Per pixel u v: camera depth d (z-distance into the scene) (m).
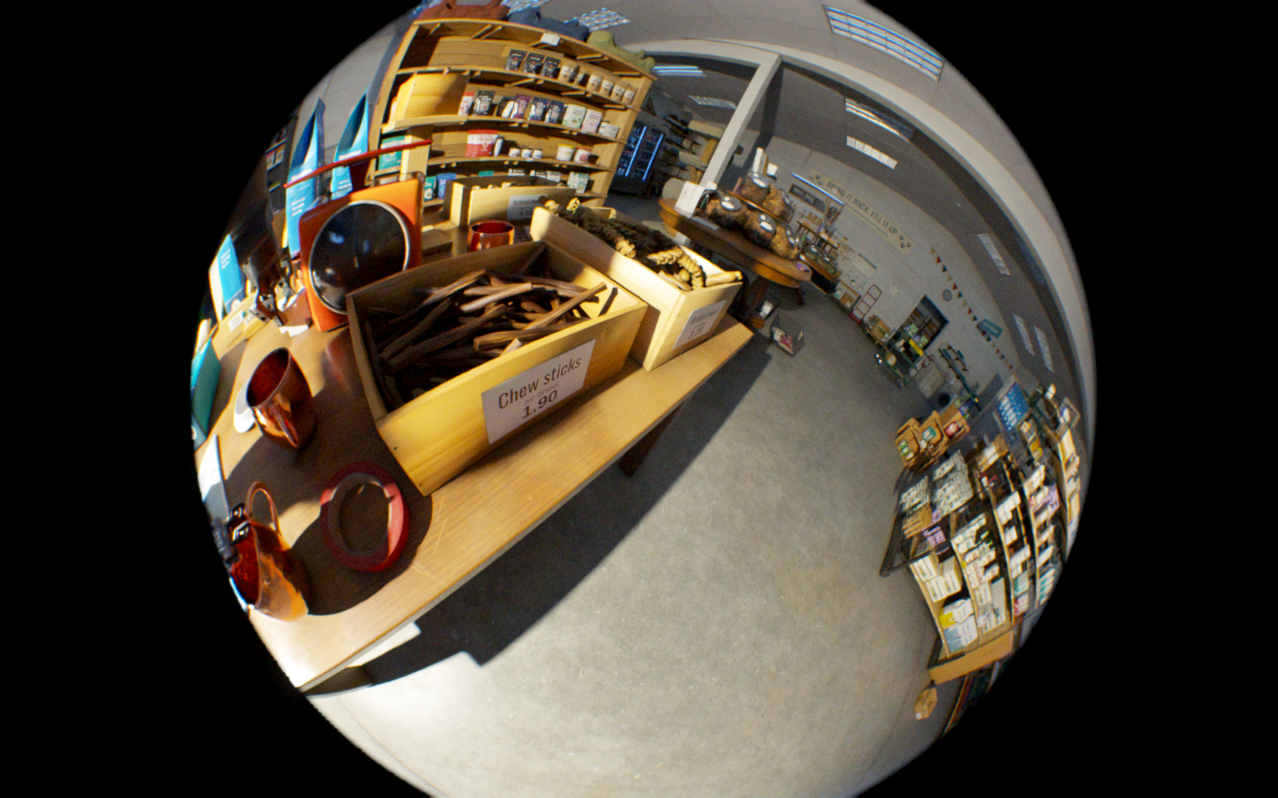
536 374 0.242
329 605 0.079
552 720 0.403
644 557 0.899
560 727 0.390
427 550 0.175
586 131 1.831
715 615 0.809
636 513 1.005
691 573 0.905
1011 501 0.427
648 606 0.780
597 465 0.300
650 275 0.355
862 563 1.137
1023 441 0.521
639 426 0.356
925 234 3.861
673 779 0.266
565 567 0.788
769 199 1.563
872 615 0.898
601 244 0.381
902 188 3.393
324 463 0.158
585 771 0.261
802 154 4.921
